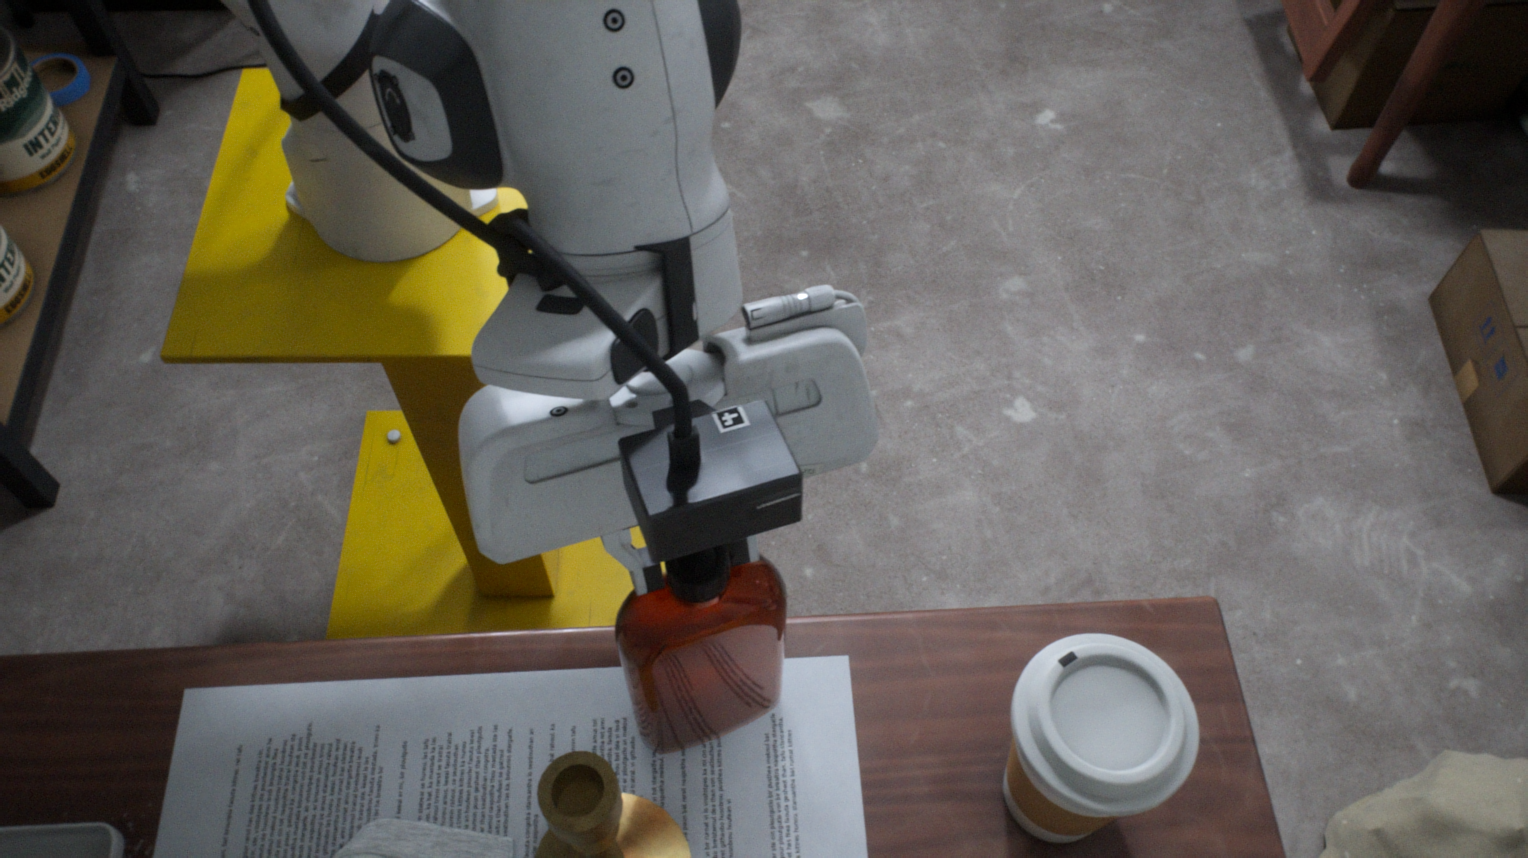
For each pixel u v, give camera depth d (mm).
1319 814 1618
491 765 779
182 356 1052
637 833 739
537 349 502
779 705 800
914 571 1793
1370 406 1942
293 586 1775
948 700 803
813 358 594
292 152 1059
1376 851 1504
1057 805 675
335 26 923
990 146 2220
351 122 479
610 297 514
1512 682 1712
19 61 1831
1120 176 2185
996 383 1961
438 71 519
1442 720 1684
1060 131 2240
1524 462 1785
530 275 531
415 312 1076
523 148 509
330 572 1787
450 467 1450
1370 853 1506
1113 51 2348
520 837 756
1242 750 787
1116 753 644
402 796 768
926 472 1877
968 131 2239
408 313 1075
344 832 757
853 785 773
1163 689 657
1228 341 2004
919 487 1864
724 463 517
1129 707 657
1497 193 2171
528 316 519
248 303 1080
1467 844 1444
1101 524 1833
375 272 1098
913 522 1833
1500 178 2189
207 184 2164
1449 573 1795
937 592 1776
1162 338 2007
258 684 805
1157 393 1952
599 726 792
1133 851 754
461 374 1289
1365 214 2144
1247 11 2407
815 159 2203
